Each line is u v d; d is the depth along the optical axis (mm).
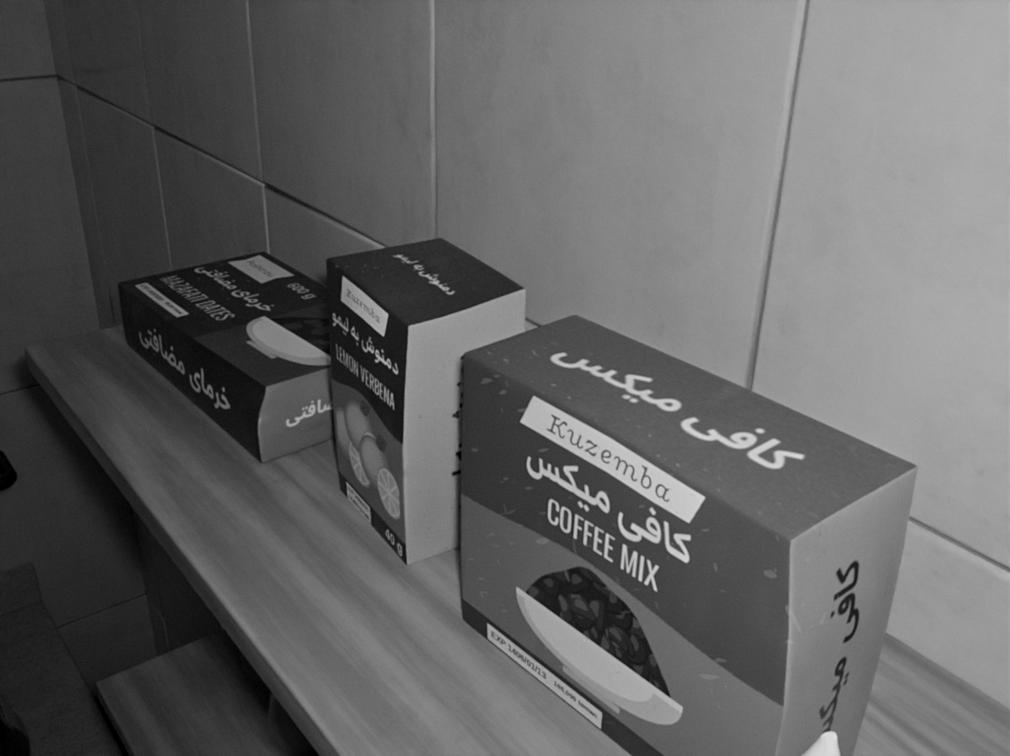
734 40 406
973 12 327
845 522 294
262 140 793
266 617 416
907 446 390
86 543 1485
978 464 367
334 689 379
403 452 421
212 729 736
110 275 1262
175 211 1004
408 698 376
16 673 1319
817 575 290
